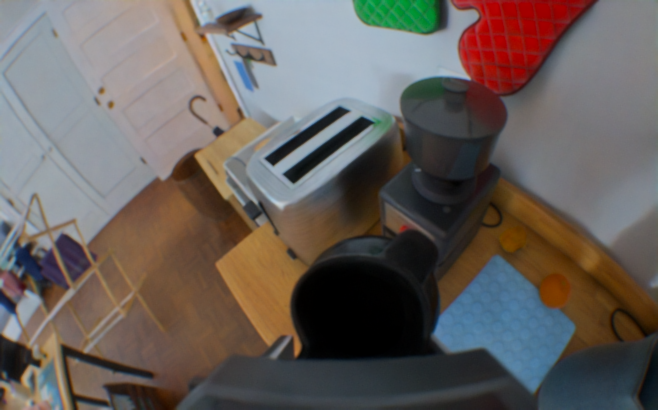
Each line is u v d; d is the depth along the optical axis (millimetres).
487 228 468
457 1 272
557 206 390
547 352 303
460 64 391
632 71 146
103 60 1381
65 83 1314
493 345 343
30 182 1398
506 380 55
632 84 156
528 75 272
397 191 338
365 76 614
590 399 141
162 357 1312
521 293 377
